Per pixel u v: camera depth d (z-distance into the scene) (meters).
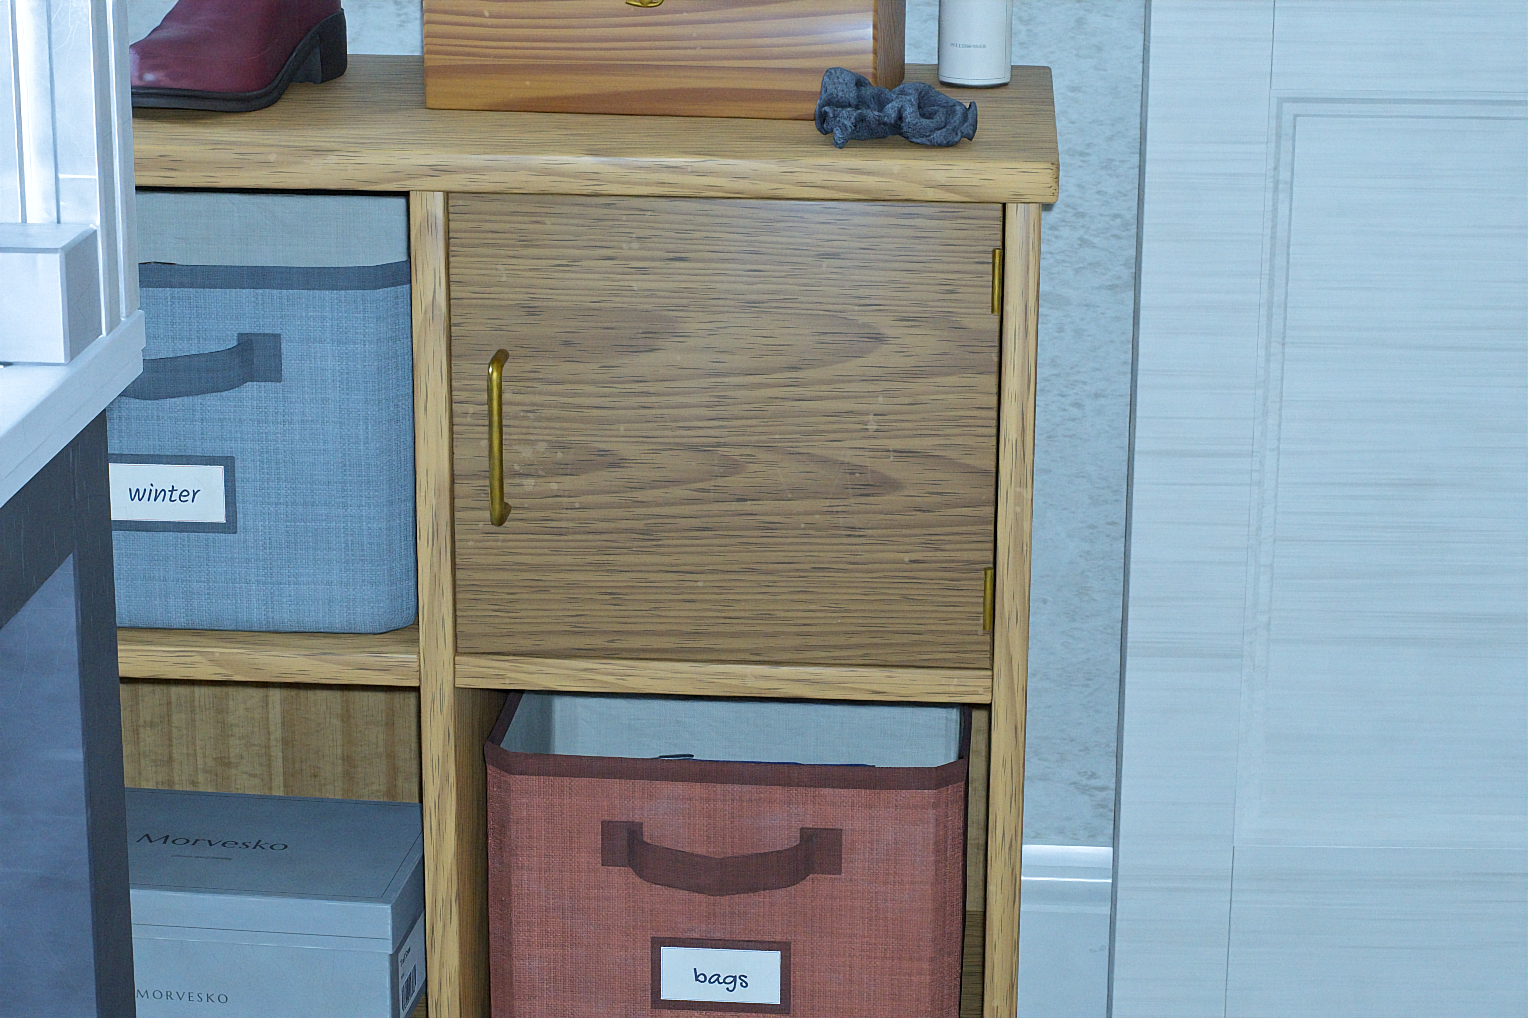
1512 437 2.377
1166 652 2.412
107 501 1.069
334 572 2.164
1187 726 2.427
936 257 2.047
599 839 2.208
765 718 2.515
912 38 2.434
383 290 2.116
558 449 2.098
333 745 2.581
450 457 2.111
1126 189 2.453
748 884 2.175
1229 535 2.387
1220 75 2.296
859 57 2.141
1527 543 2.398
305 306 2.117
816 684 2.130
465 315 2.079
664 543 2.110
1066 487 2.518
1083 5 2.418
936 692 2.125
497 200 2.057
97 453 1.055
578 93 2.173
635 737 2.529
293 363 2.128
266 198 2.429
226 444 2.145
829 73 2.085
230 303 2.120
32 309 0.986
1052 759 2.579
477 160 2.039
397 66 2.378
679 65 2.159
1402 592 2.410
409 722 2.571
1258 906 2.465
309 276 2.109
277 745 2.585
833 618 2.116
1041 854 2.589
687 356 2.076
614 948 2.228
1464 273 2.345
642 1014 2.238
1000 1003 2.178
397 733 2.575
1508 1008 2.484
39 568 0.992
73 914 1.067
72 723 1.049
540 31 2.166
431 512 2.116
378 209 2.425
